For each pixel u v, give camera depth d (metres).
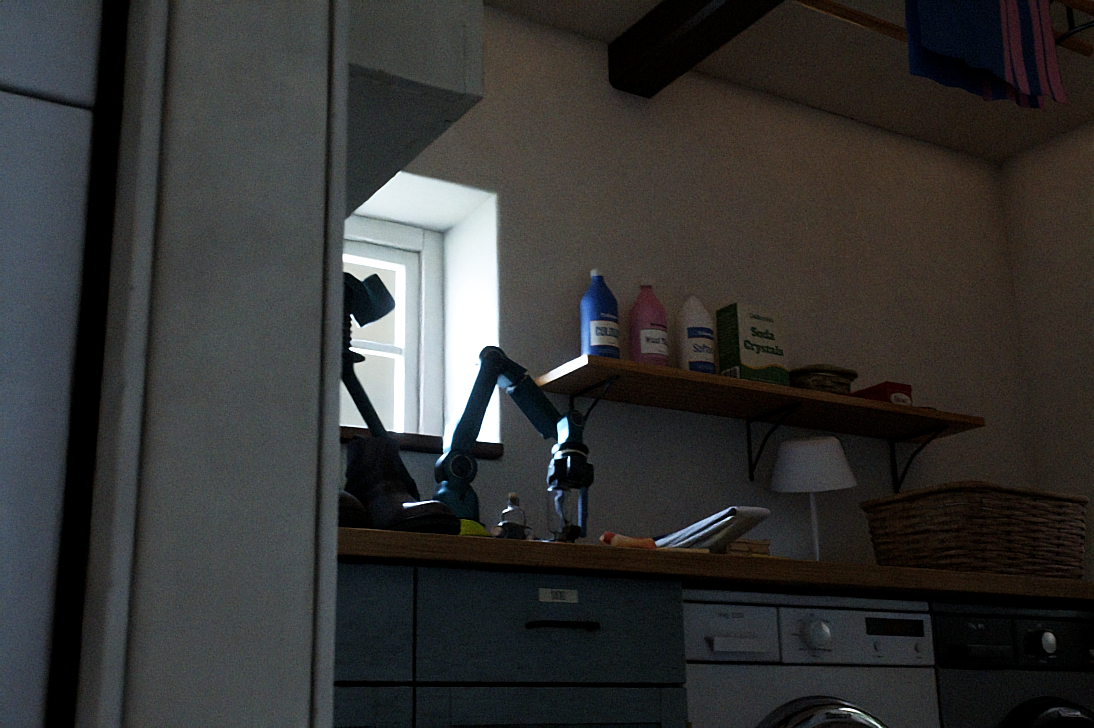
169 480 0.823
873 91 3.444
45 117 0.909
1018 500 2.738
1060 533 2.796
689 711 2.140
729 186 3.280
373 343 2.962
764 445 3.055
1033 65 2.454
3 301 0.864
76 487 0.978
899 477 3.351
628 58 3.082
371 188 1.319
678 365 2.925
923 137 3.713
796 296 3.312
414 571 1.916
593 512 2.823
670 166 3.189
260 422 0.864
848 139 3.564
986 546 2.655
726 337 3.007
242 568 0.834
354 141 1.213
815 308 3.338
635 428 2.938
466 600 1.940
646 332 2.840
